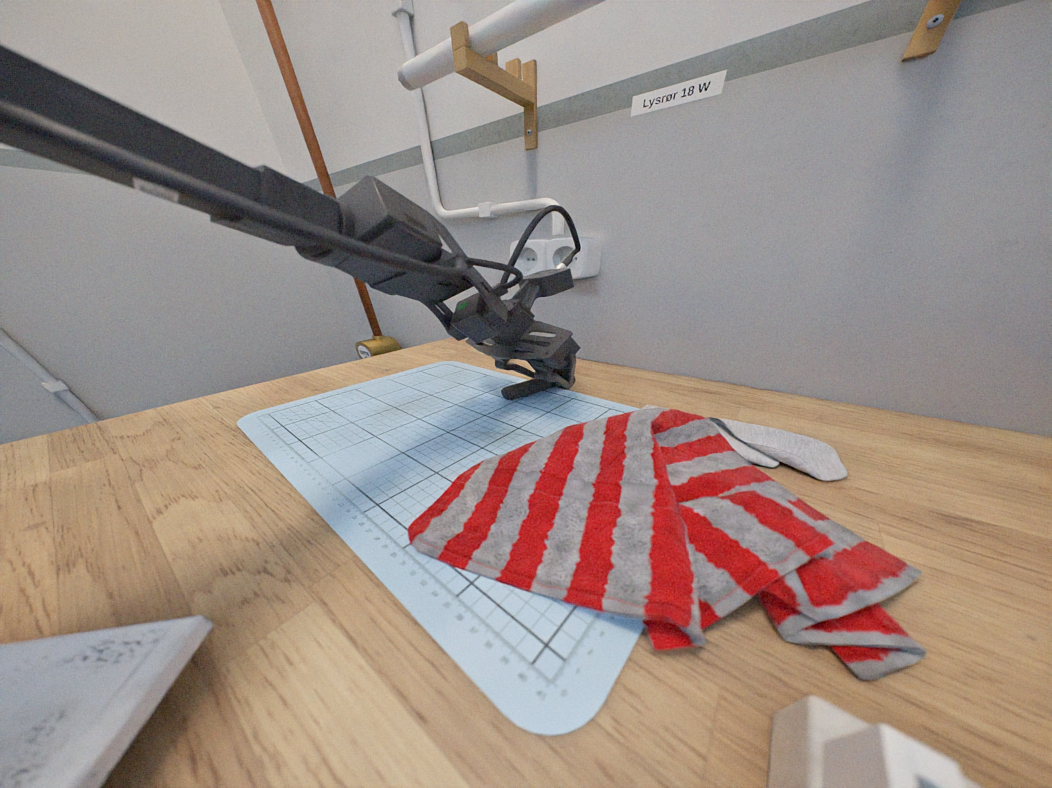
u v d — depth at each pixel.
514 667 0.136
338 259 0.184
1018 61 0.223
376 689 0.132
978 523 0.206
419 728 0.121
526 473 0.225
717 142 0.329
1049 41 0.214
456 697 0.129
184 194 0.084
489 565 0.177
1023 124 0.234
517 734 0.119
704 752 0.113
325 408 0.380
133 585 0.177
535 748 0.115
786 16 0.267
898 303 0.315
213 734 0.120
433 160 0.528
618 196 0.404
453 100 0.459
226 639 0.150
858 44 0.255
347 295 0.914
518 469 0.231
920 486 0.240
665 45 0.314
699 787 0.106
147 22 0.565
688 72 0.315
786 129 0.298
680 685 0.131
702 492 0.204
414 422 0.343
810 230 0.324
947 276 0.290
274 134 0.727
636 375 0.474
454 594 0.166
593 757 0.113
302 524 0.216
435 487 0.245
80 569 0.187
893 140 0.269
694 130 0.334
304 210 0.153
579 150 0.402
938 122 0.253
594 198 0.421
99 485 0.258
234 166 0.130
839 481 0.246
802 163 0.304
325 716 0.124
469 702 0.127
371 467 0.270
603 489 0.203
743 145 0.319
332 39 0.518
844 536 0.183
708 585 0.155
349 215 0.174
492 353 0.343
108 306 0.641
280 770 0.111
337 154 0.646
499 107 0.429
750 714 0.123
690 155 0.346
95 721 0.104
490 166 0.478
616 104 0.359
